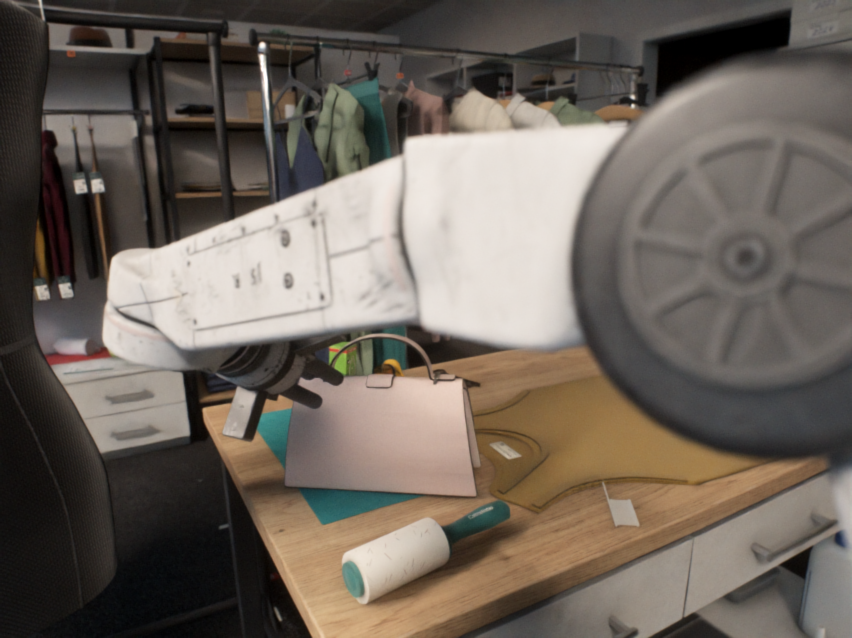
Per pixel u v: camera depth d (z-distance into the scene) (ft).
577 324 0.591
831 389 0.444
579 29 13.650
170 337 1.263
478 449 3.080
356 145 4.368
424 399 2.610
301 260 0.956
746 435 0.485
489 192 0.707
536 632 2.274
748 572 2.979
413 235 0.763
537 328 0.671
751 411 0.482
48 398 2.160
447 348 15.024
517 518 2.483
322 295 0.926
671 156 0.517
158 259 1.276
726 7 10.497
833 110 0.437
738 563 2.908
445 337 5.170
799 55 0.455
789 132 0.448
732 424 0.492
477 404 3.689
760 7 9.936
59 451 2.157
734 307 0.479
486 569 2.169
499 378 4.142
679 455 2.968
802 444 0.460
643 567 2.519
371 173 0.847
